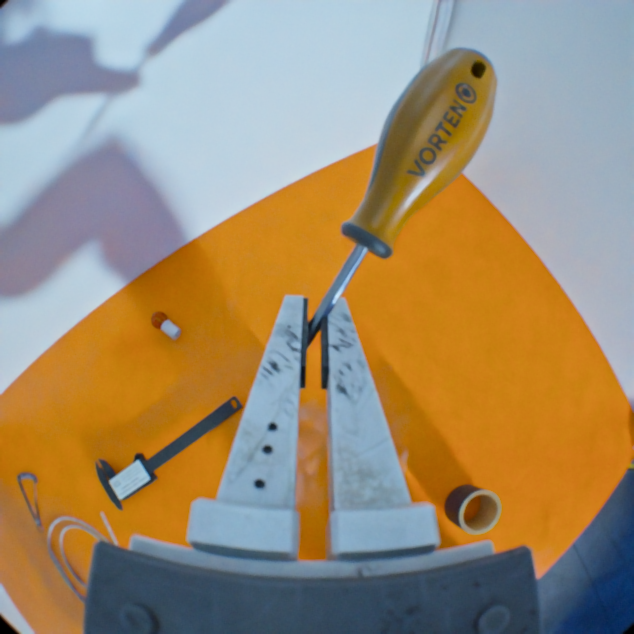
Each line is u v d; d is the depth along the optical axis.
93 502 0.330
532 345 0.404
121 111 0.230
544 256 0.439
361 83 0.378
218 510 0.058
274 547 0.054
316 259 0.445
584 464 0.342
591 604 0.712
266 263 0.444
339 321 0.111
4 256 0.240
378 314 0.420
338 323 0.110
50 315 0.362
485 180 0.465
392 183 0.099
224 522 0.057
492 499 0.304
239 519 0.058
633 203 0.245
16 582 0.238
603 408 0.368
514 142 0.368
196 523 0.055
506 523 0.325
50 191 0.238
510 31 0.244
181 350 0.405
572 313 0.419
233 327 0.415
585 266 0.369
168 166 0.325
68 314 0.390
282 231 0.460
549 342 0.405
